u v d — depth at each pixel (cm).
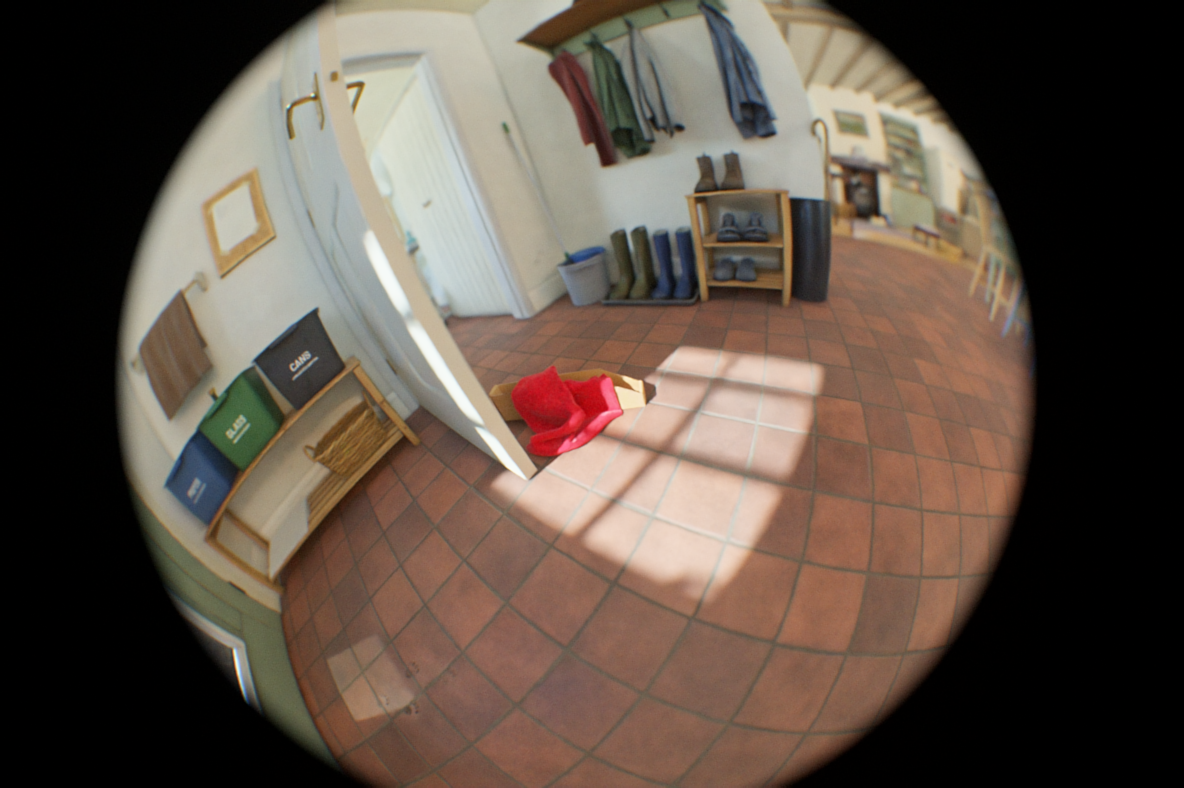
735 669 20.5
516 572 46.7
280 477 64.4
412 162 128.6
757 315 94.9
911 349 47.3
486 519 59.6
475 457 79.2
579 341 120.2
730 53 37.1
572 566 45.4
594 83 76.9
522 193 143.2
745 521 41.2
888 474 30.6
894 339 54.5
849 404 48.6
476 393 50.1
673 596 35.3
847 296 84.8
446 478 74.9
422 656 31.1
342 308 82.3
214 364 37.7
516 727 18.6
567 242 174.9
